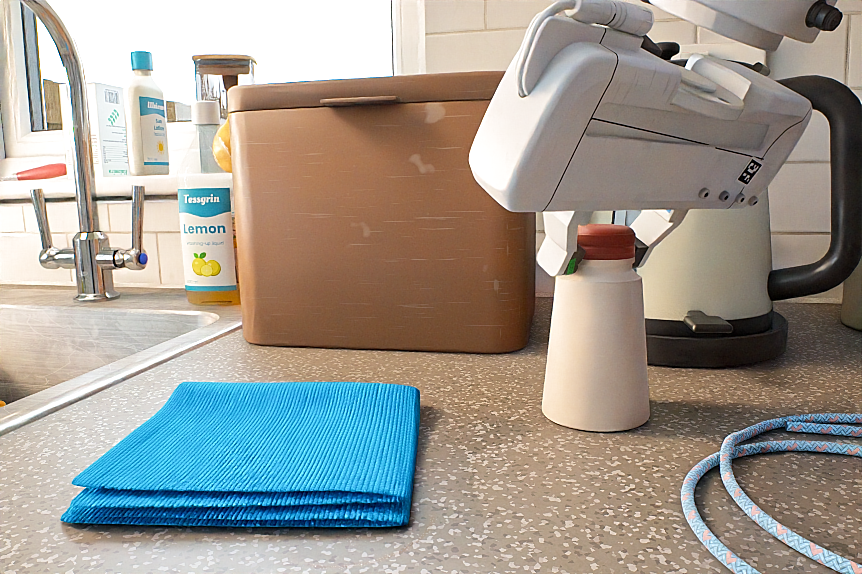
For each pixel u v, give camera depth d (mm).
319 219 509
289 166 506
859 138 426
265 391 368
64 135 871
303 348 530
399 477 278
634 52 268
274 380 446
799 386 409
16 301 760
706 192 338
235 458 295
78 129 720
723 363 450
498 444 331
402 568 225
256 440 316
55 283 897
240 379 449
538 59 248
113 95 886
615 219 483
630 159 293
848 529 240
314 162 502
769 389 405
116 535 247
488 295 493
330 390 367
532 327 590
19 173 1008
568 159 272
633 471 297
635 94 267
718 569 219
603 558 229
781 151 351
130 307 709
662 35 665
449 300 500
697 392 403
